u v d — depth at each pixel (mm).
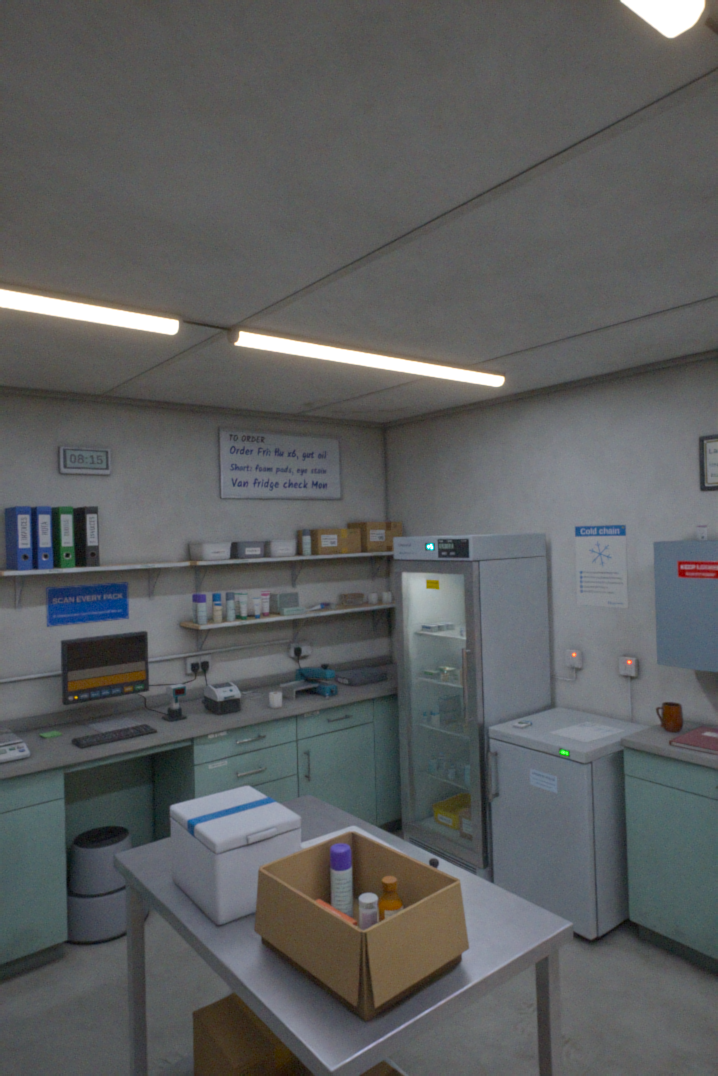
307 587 4573
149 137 1364
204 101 1257
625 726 3432
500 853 3445
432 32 1102
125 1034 2628
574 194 1648
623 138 1419
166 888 1876
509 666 3662
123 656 3554
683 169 1550
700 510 3253
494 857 3476
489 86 1239
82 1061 2502
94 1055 2528
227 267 2025
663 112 1335
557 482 3863
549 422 3895
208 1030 2013
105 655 3499
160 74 1182
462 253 1974
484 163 1496
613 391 3585
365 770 4107
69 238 1805
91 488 3737
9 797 2944
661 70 1213
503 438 4153
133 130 1340
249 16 1058
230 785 3570
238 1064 1881
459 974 1477
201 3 1030
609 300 2425
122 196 1593
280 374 3378
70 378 3340
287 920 1510
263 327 2613
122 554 3832
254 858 1739
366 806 4107
